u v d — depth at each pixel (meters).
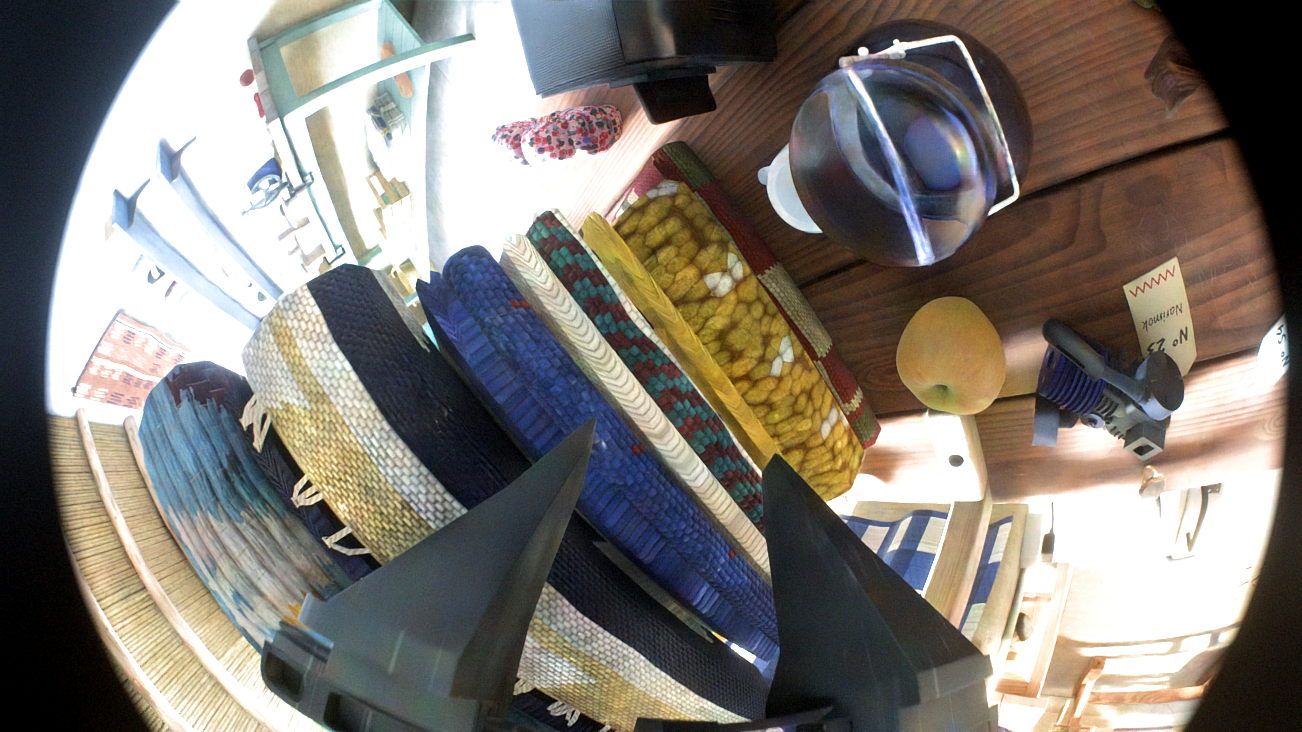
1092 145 0.073
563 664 0.121
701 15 0.103
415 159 1.321
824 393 0.223
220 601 0.065
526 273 0.135
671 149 0.226
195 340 1.078
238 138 0.628
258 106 0.496
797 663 0.075
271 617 0.066
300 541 0.093
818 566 0.077
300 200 0.819
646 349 0.151
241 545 0.068
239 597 0.061
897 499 0.339
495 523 0.059
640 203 0.186
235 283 1.216
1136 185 0.062
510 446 0.149
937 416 0.221
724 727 0.062
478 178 1.471
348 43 0.756
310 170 0.785
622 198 0.325
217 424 0.077
